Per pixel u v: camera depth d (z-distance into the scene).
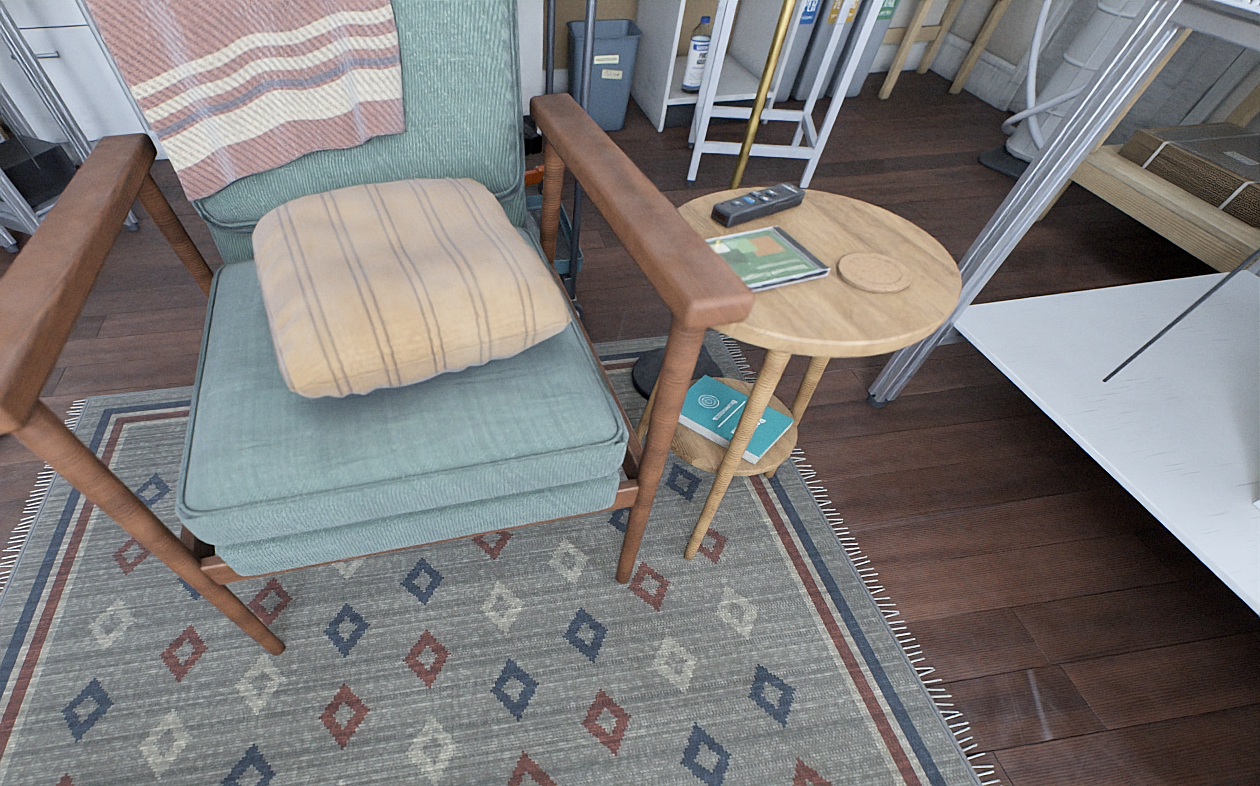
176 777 0.835
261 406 0.658
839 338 0.592
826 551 1.058
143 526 0.612
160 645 0.958
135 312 1.531
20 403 0.441
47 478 1.185
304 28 0.702
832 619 0.976
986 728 0.872
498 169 0.882
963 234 1.736
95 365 1.402
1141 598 1.001
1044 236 1.725
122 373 1.383
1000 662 0.934
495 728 0.873
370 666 0.933
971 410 1.283
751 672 0.922
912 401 1.302
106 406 1.306
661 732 0.867
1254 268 1.171
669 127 2.232
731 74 2.266
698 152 1.843
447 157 0.850
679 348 0.574
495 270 0.596
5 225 1.593
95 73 1.814
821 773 0.831
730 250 0.679
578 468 0.659
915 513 1.115
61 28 1.713
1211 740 0.859
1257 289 1.140
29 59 1.411
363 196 0.657
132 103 1.908
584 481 0.738
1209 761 0.842
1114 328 1.069
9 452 1.230
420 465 0.622
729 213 0.713
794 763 0.840
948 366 1.373
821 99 2.392
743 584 1.018
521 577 1.030
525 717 0.882
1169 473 0.859
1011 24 2.231
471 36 0.751
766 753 0.848
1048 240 1.711
